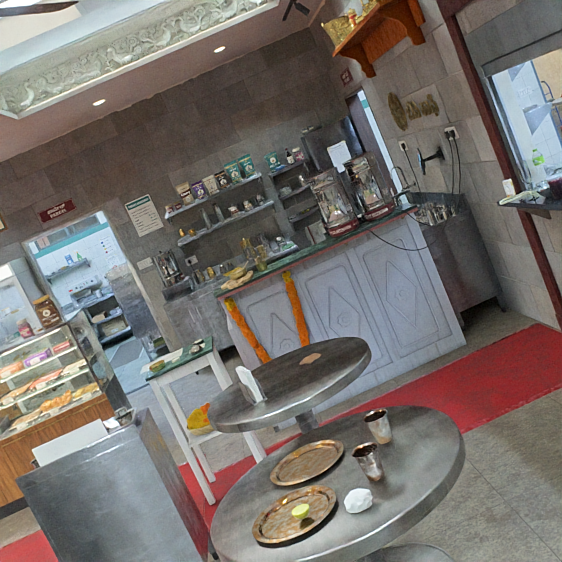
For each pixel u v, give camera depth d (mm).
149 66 6376
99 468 3296
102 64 6153
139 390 8317
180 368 4331
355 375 2597
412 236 5106
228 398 2896
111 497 3320
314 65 8059
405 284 5152
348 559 1523
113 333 12364
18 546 5206
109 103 7317
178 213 8128
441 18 4396
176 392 7503
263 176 8167
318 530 1621
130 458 3304
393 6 4752
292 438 4937
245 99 8033
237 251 8251
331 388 2526
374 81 6418
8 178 7893
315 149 7903
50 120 6818
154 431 3615
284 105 8085
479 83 4245
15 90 6088
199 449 4755
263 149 8126
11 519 5866
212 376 7497
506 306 5611
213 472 4967
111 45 6118
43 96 6120
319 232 8240
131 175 8020
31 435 5914
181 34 6160
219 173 8011
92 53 6111
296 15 7091
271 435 5172
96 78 6152
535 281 4795
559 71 12990
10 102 6115
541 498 3100
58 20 5419
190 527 3462
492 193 4851
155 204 8088
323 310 5117
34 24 5406
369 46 6021
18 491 5965
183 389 7497
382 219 4898
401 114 5971
